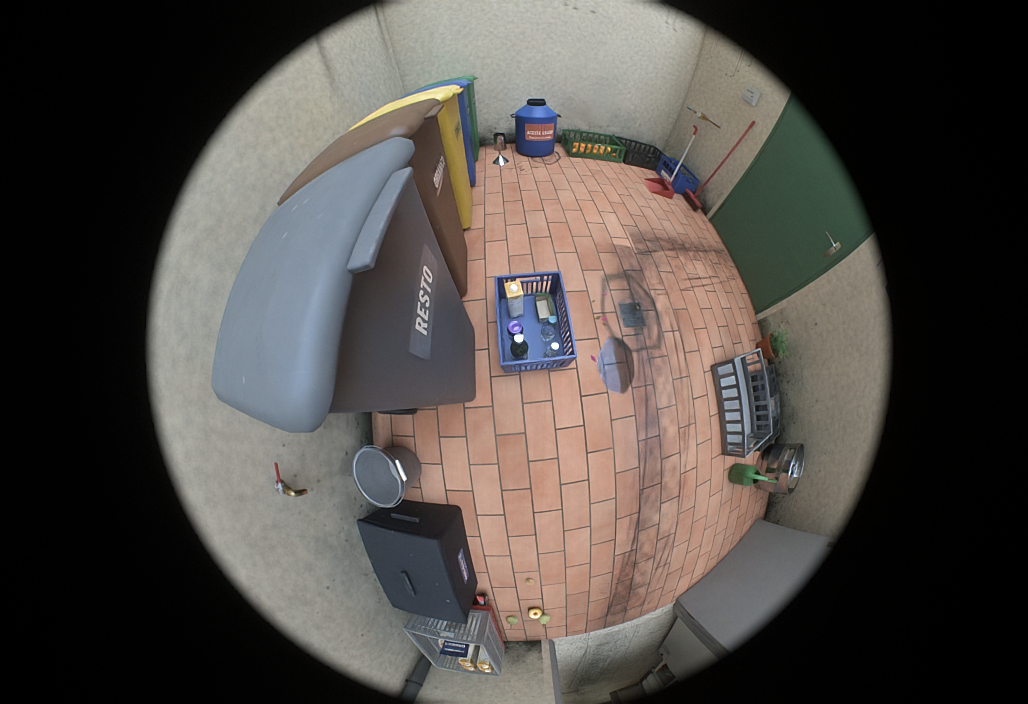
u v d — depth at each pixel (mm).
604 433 922
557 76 855
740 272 1171
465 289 1063
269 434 324
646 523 762
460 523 759
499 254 1203
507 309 1082
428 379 404
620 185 1434
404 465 739
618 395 970
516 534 789
